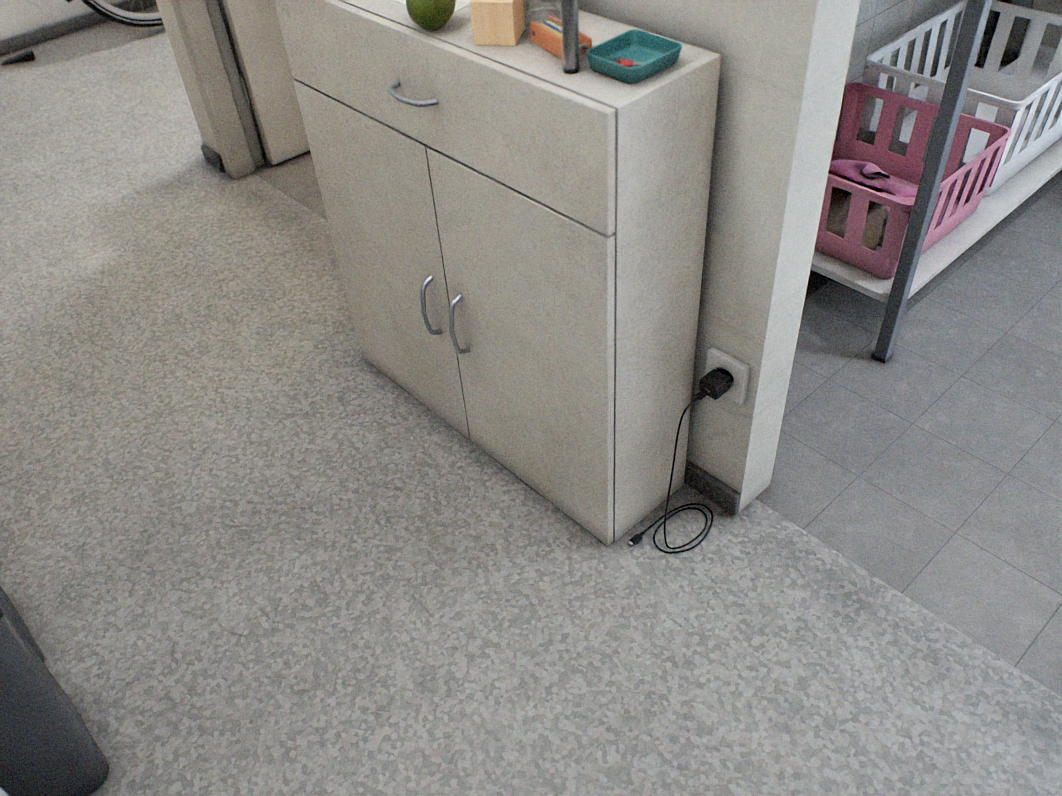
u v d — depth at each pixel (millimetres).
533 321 1461
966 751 1356
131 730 1470
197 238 2555
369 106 1503
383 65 1406
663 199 1254
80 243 2576
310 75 1601
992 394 1899
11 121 3206
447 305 1659
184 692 1514
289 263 2432
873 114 2331
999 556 1605
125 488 1865
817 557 1629
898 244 1867
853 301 2156
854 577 1593
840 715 1410
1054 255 2236
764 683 1458
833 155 2301
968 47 1511
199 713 1484
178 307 2318
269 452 1914
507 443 1769
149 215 2665
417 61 1332
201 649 1573
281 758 1419
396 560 1685
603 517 1627
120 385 2107
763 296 1376
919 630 1509
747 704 1433
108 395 2083
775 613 1550
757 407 1531
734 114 1240
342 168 1693
